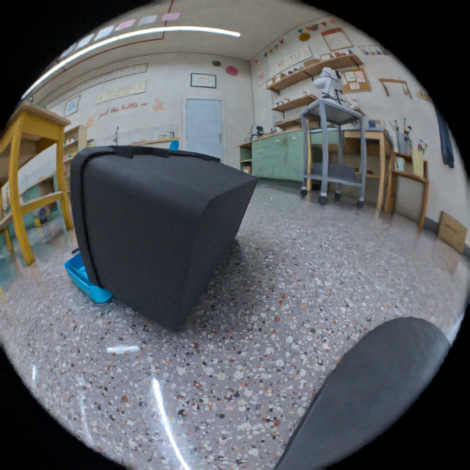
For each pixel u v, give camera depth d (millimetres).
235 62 2152
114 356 136
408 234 459
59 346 103
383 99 517
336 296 232
